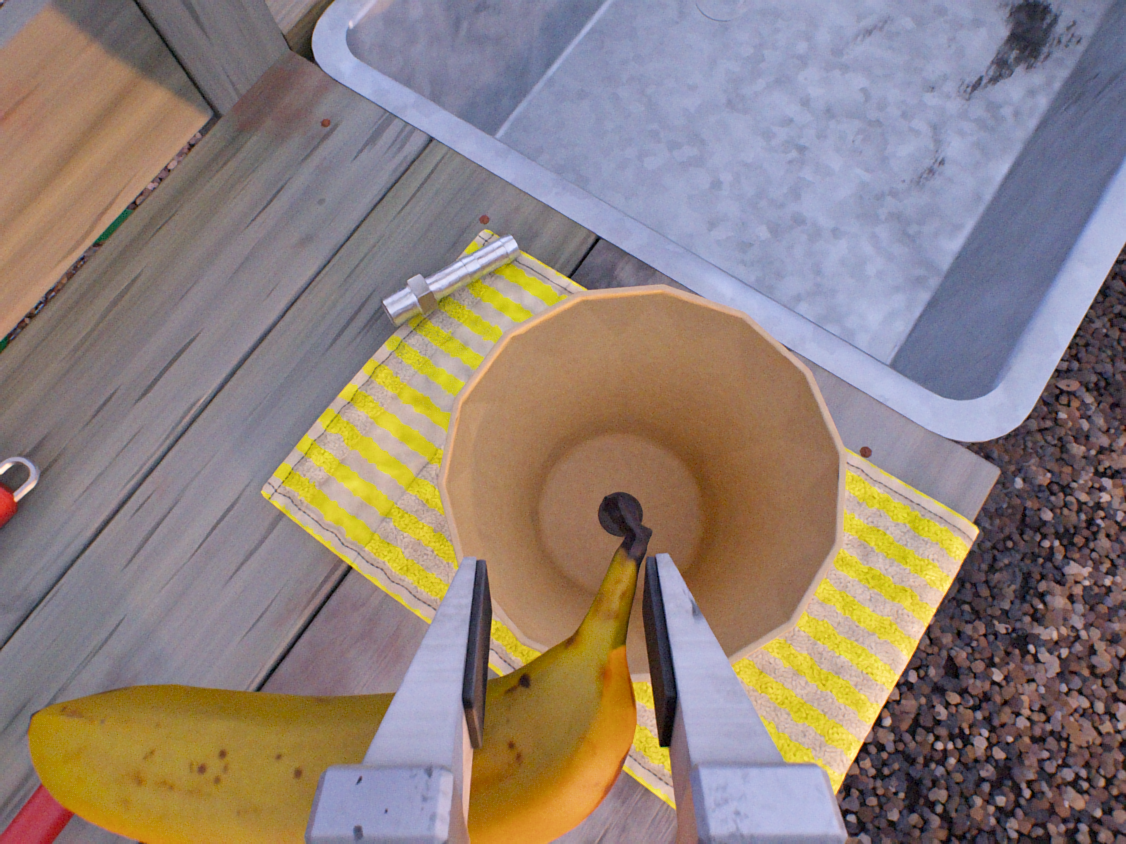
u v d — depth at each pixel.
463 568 0.144
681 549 0.369
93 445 0.414
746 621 0.267
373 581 0.379
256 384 0.419
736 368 0.299
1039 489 1.214
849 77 0.724
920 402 0.394
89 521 0.401
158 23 0.400
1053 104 0.694
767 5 0.754
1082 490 1.209
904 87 0.718
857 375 0.400
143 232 0.452
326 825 0.100
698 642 0.127
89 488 0.407
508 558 0.303
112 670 0.378
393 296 0.400
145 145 0.441
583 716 0.134
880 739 1.120
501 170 0.449
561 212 0.439
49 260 0.430
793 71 0.730
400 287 0.406
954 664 1.149
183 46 0.421
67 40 0.368
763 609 0.265
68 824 0.358
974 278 0.564
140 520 0.400
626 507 0.152
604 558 0.370
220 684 0.373
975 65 0.720
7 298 0.421
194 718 0.152
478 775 0.134
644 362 0.324
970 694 1.135
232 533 0.395
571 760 0.132
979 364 0.434
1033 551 1.187
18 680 0.379
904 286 0.658
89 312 0.438
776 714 0.351
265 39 0.467
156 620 0.384
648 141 0.716
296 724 0.148
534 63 0.714
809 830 0.097
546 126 0.727
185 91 0.444
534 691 0.139
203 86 0.448
